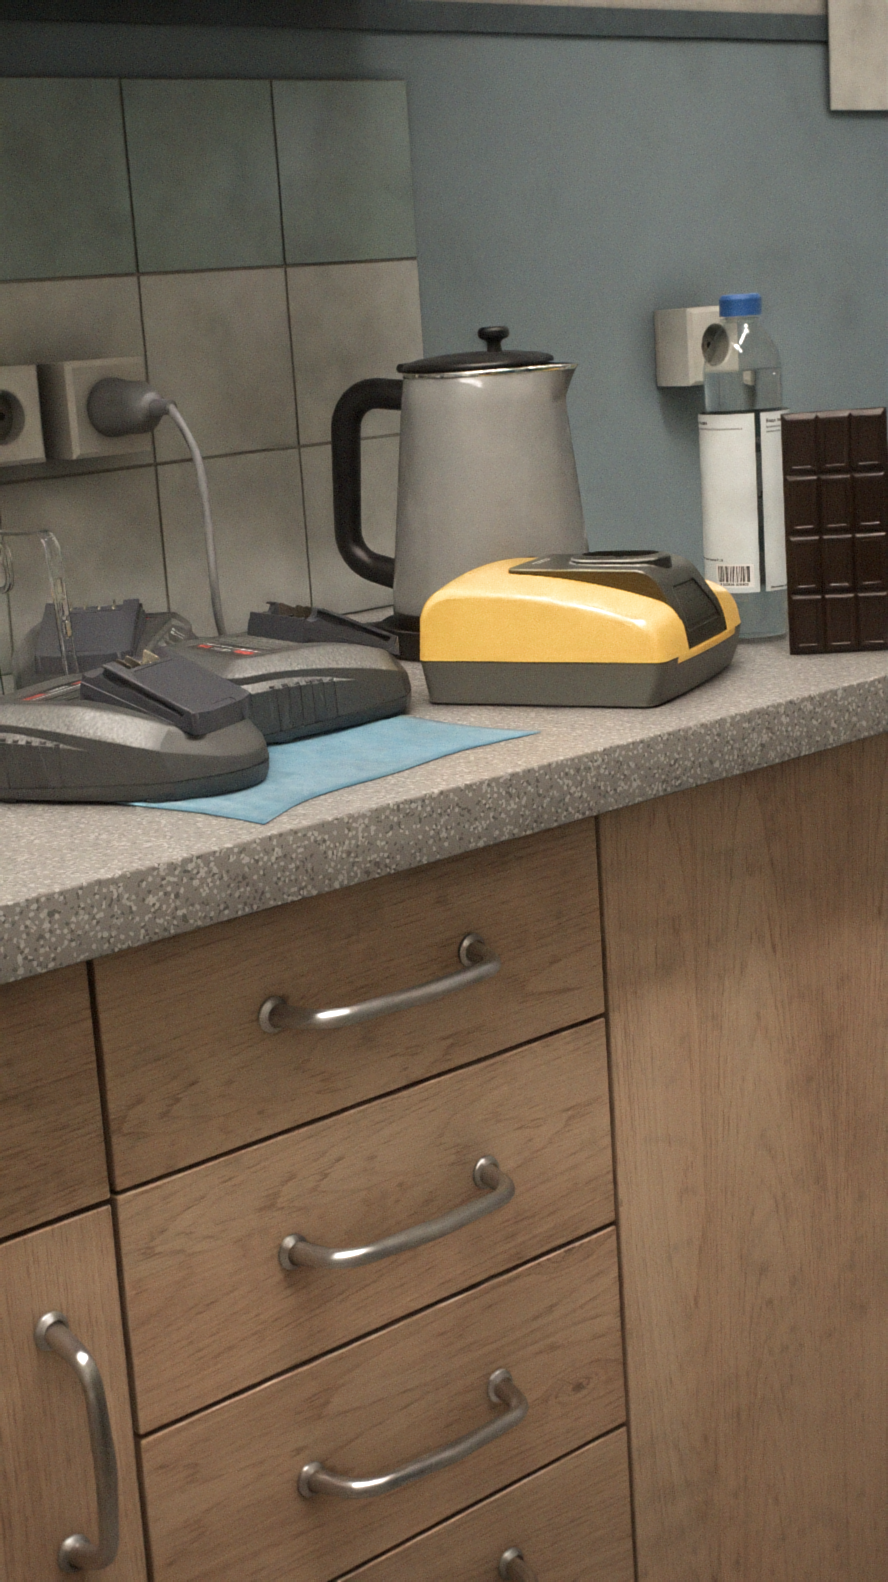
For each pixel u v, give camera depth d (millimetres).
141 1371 1263
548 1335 1481
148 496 1872
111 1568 1265
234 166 1891
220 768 1318
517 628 1530
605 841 1462
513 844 1407
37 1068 1194
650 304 2244
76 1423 1238
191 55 1856
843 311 2440
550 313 2155
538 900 1428
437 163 2042
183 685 1342
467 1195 1416
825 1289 1674
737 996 1568
